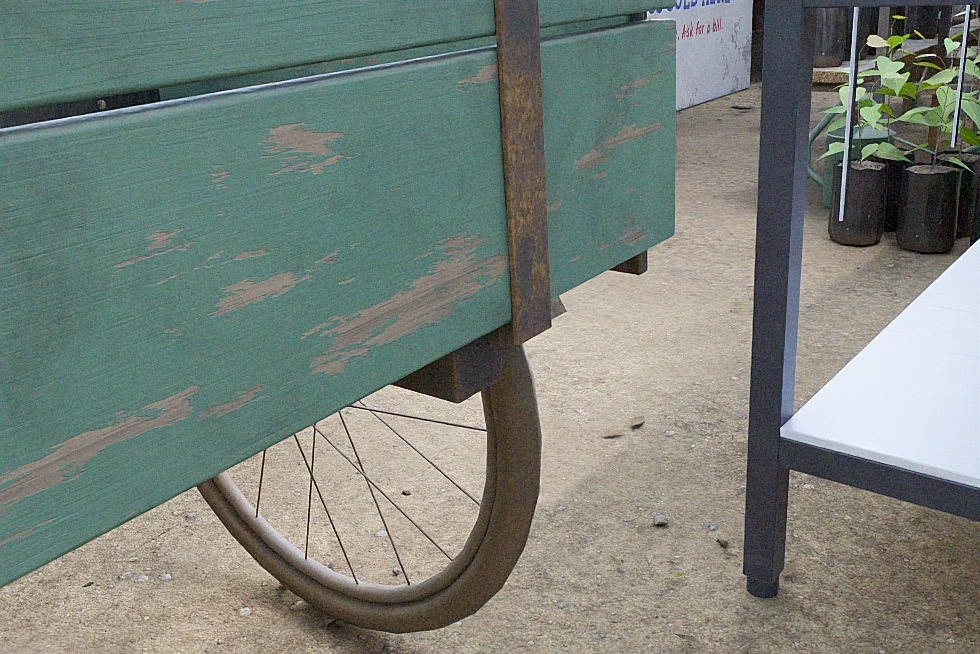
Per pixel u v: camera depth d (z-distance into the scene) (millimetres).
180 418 336
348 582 1133
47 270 288
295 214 361
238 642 1140
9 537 293
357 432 1638
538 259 488
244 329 351
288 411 375
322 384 388
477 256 454
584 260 531
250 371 357
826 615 1122
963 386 1133
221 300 341
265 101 341
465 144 432
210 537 1356
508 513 899
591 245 534
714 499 1374
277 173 351
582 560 1256
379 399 1761
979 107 2189
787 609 1135
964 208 2429
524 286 482
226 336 345
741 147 3755
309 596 1166
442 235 431
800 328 1962
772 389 1055
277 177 351
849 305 2063
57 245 289
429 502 1412
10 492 291
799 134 956
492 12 431
